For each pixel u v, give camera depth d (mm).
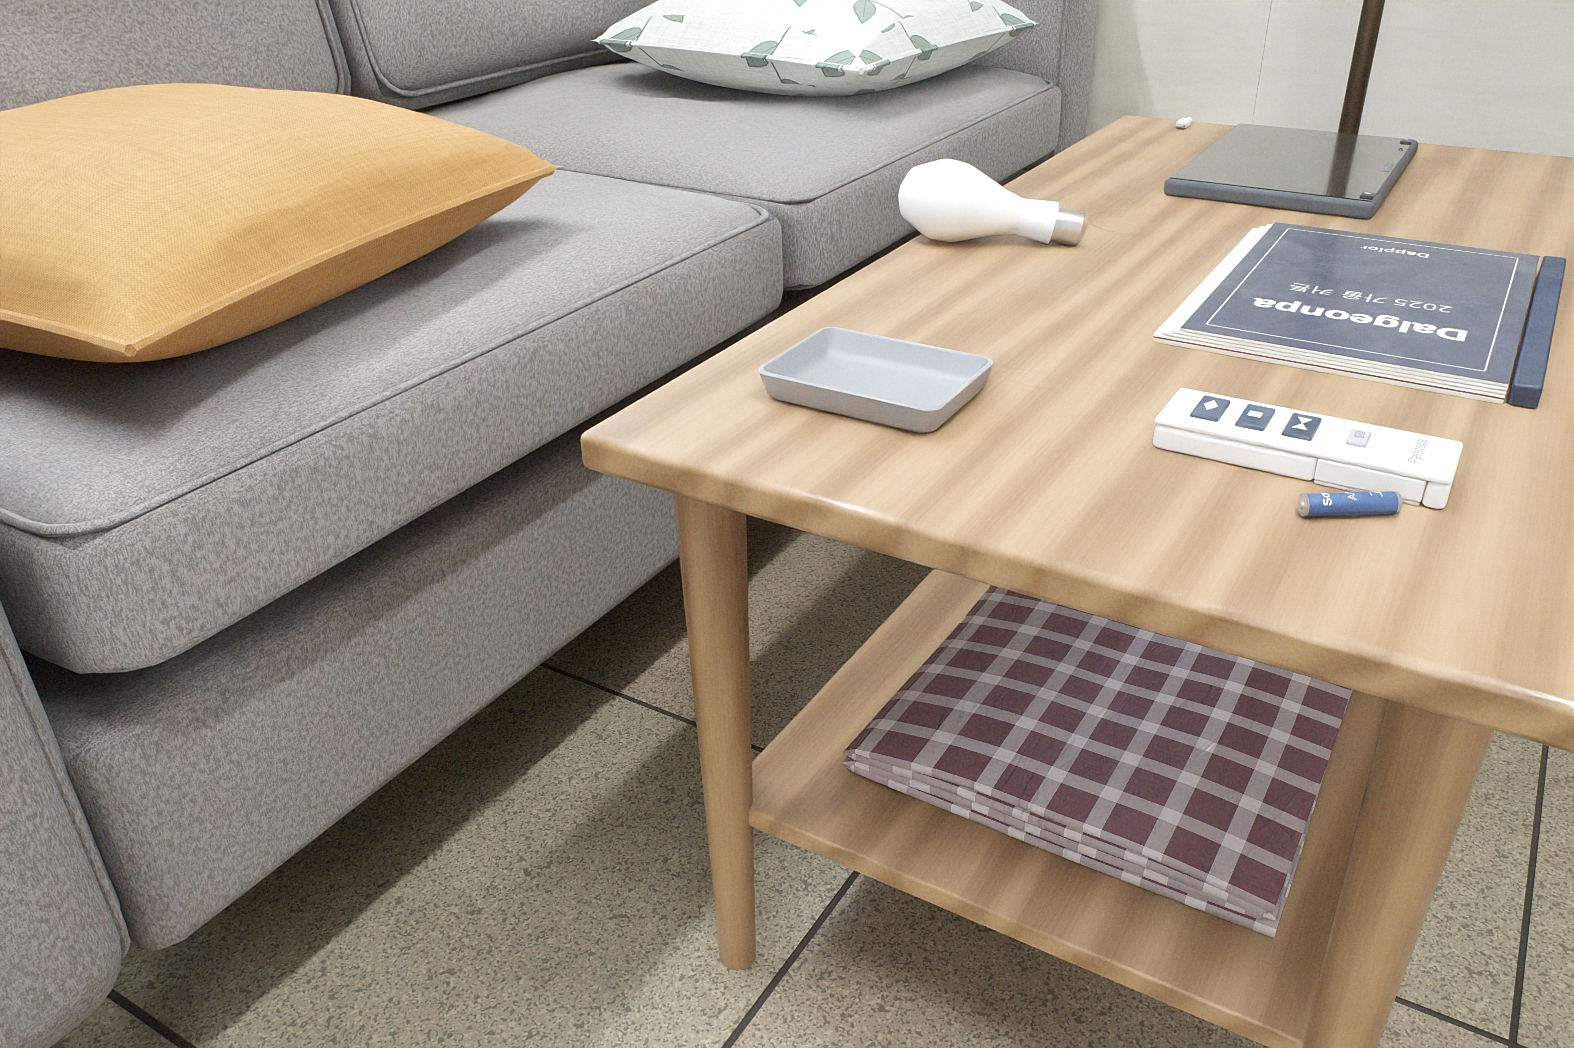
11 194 652
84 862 623
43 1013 613
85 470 609
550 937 882
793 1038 806
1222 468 595
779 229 1023
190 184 666
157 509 597
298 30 1161
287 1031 817
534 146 1210
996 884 728
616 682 1144
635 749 1060
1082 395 673
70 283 608
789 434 637
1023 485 584
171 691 664
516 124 1260
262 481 638
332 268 720
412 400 716
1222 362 710
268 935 888
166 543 599
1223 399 619
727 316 979
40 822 589
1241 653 494
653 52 1377
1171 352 725
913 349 697
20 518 585
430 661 823
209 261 639
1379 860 540
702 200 1014
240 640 699
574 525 922
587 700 1121
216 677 681
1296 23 1516
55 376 689
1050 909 710
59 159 676
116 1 1011
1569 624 477
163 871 679
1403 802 519
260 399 669
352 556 775
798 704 1110
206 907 711
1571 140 1421
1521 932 873
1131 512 559
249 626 710
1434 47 1452
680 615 1239
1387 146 1101
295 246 689
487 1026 818
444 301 791
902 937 877
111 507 593
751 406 668
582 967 859
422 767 1044
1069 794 754
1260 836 727
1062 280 841
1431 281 791
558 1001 834
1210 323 733
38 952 603
